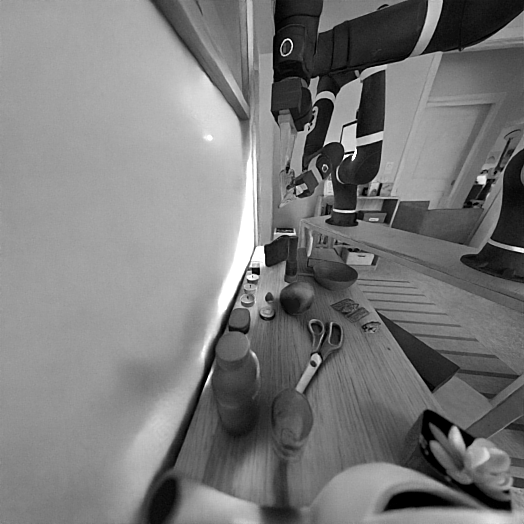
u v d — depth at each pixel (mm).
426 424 188
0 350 79
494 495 130
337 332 357
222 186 363
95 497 126
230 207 426
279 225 2284
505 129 5974
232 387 171
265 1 1034
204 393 260
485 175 6628
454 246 765
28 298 87
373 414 235
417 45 399
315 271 515
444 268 594
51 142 93
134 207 148
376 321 382
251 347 328
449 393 811
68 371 106
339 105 1663
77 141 105
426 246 769
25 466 89
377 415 233
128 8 134
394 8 375
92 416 121
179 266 219
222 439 214
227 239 414
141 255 158
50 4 90
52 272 96
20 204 83
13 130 80
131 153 143
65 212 101
